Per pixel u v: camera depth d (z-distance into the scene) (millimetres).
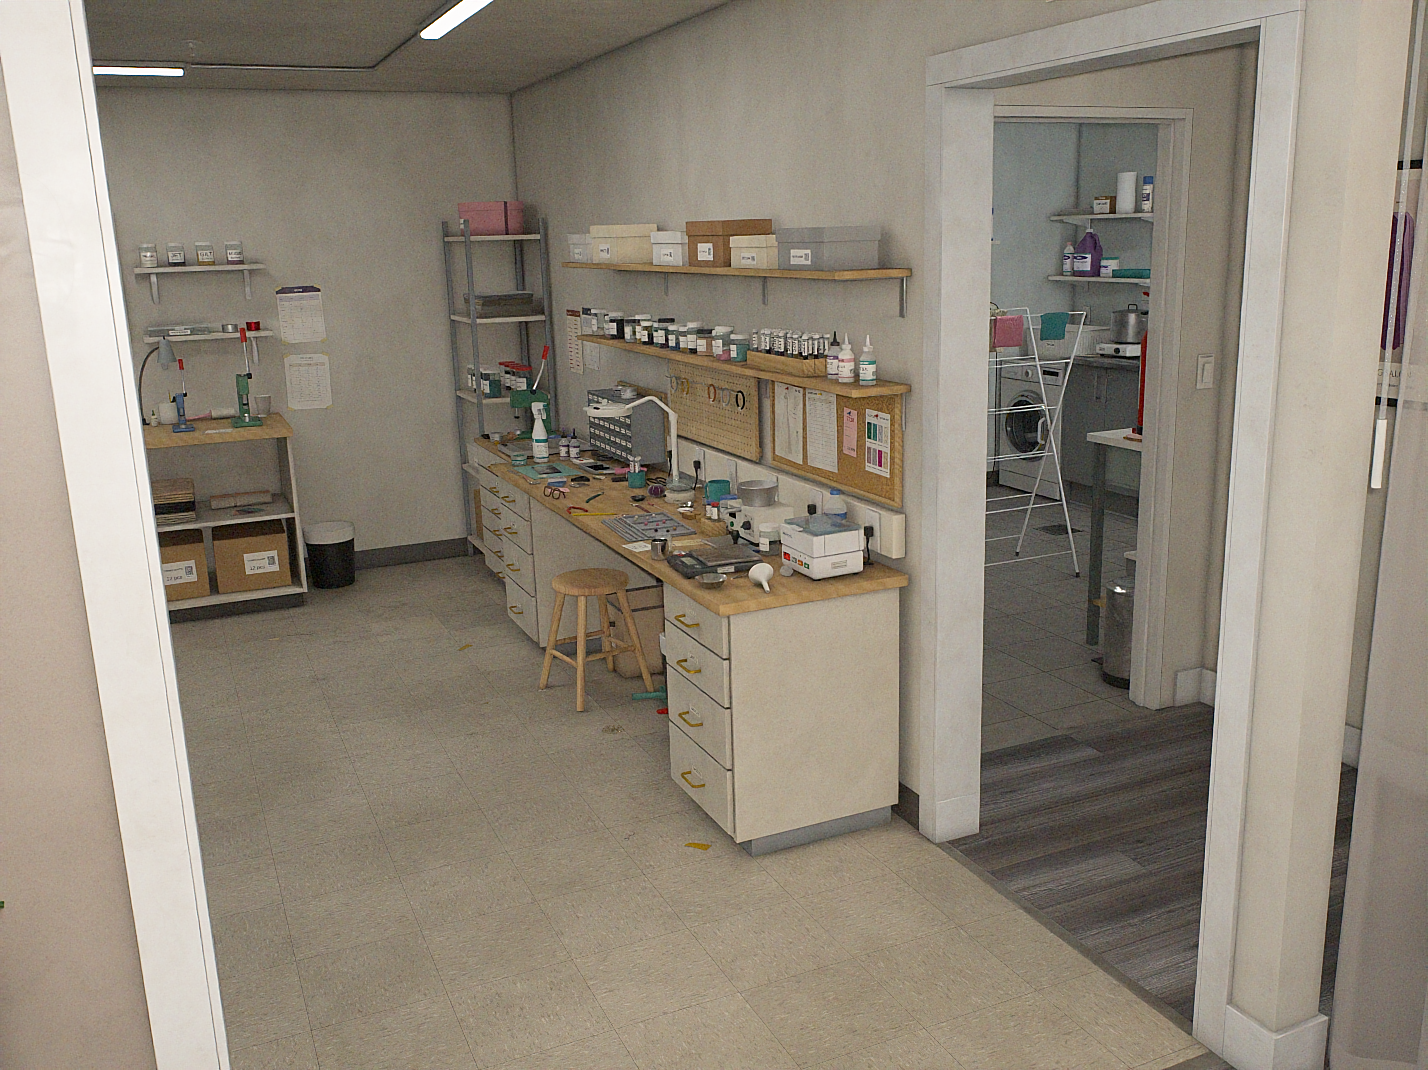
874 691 3549
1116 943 3032
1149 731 4276
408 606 5990
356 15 4132
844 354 3456
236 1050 2727
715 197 4385
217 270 6112
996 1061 2618
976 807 3579
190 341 6125
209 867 3534
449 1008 2854
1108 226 7919
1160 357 4206
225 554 5912
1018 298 8121
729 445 4461
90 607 1410
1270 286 2252
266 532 6024
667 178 4756
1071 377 7543
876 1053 2655
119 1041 1538
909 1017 2772
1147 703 4481
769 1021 2773
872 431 3580
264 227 6161
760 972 2956
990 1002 2817
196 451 6201
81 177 1322
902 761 3685
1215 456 4337
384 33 4509
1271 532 2338
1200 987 2637
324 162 6215
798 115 3776
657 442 5062
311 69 5280
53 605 1409
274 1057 2700
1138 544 4423
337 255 6329
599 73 5285
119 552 1411
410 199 6421
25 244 1327
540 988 2919
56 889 1471
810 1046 2684
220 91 5961
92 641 1418
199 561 5865
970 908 3205
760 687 3388
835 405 3758
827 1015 2788
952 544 3359
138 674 1446
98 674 1428
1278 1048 2478
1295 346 2238
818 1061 2635
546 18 4297
